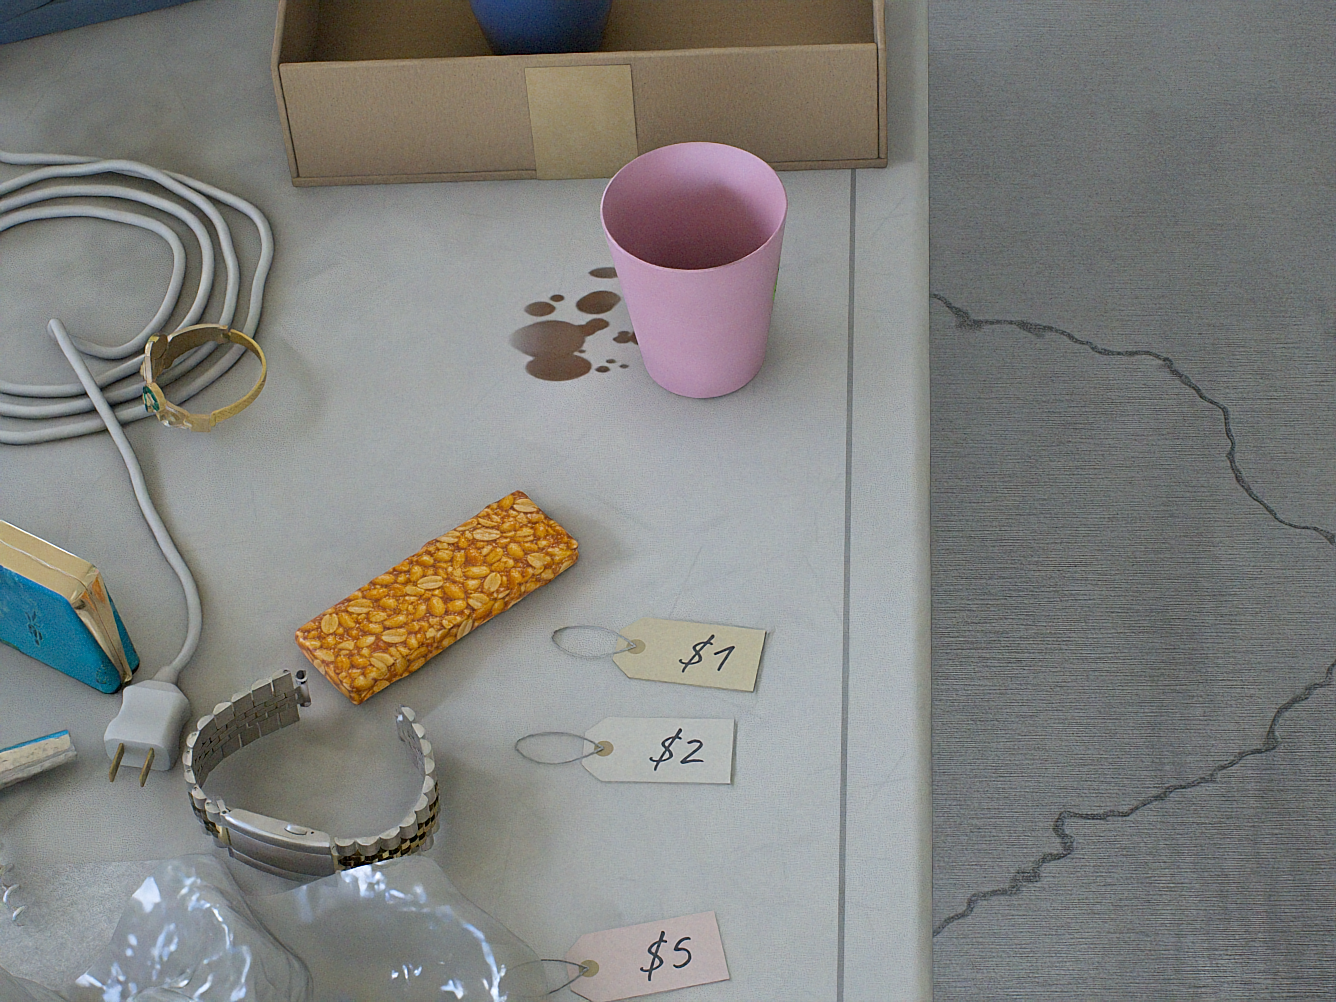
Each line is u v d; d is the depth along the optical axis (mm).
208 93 1645
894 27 1649
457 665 1402
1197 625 2339
